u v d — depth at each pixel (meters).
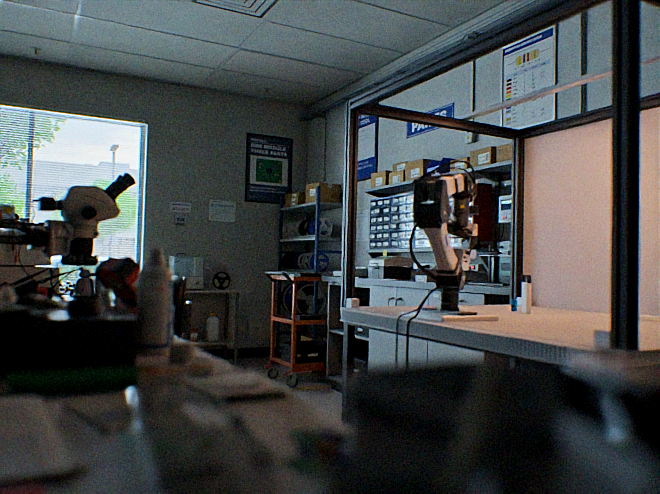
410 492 0.232
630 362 0.213
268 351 6.182
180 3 3.963
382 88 2.026
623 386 0.200
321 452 0.483
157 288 1.081
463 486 0.218
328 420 0.651
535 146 2.582
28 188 5.156
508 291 2.846
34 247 1.699
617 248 1.193
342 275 2.219
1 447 0.507
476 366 0.410
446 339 1.618
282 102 6.316
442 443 0.268
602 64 3.136
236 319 5.633
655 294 2.063
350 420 0.338
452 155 4.228
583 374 0.226
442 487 0.226
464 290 3.132
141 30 4.444
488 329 1.519
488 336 1.469
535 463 0.264
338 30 4.356
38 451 0.501
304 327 6.233
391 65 4.997
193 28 4.384
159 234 5.679
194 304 5.826
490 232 3.755
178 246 5.763
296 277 4.637
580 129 2.373
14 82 5.118
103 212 1.795
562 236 2.433
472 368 0.410
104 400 0.716
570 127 2.406
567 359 0.239
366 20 4.166
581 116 2.325
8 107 5.100
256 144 6.162
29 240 1.679
